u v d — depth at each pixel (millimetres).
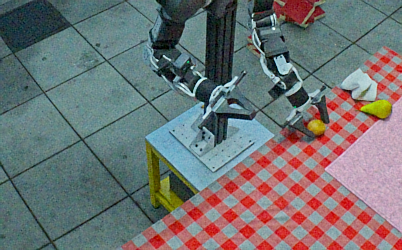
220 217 1265
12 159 2336
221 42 1486
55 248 1975
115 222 2071
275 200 1298
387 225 1207
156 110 2574
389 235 1183
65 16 3196
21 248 1964
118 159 2337
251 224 1244
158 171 1963
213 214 1274
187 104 2598
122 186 2221
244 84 2697
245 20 3119
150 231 1239
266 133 1838
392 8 3177
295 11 2963
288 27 3055
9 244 1977
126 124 2504
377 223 1216
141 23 3121
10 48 2967
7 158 2341
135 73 2784
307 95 1422
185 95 1250
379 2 3231
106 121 2521
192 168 1729
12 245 1973
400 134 1439
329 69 2760
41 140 2428
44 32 3076
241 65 2811
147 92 2671
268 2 1522
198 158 1753
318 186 1323
